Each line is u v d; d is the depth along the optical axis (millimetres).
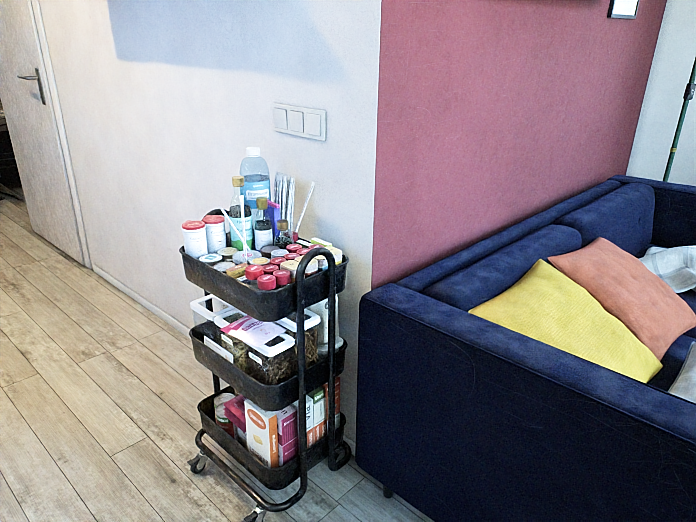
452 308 1275
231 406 1526
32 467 1702
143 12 1936
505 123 1782
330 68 1374
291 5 1410
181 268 2296
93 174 2696
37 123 2982
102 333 2447
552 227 1797
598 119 2382
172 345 2359
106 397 2023
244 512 1547
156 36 1920
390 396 1360
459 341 1160
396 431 1380
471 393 1166
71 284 2913
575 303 1389
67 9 2370
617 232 2023
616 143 2648
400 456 1396
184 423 1892
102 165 2585
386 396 1371
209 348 1469
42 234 3519
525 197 2061
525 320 1291
